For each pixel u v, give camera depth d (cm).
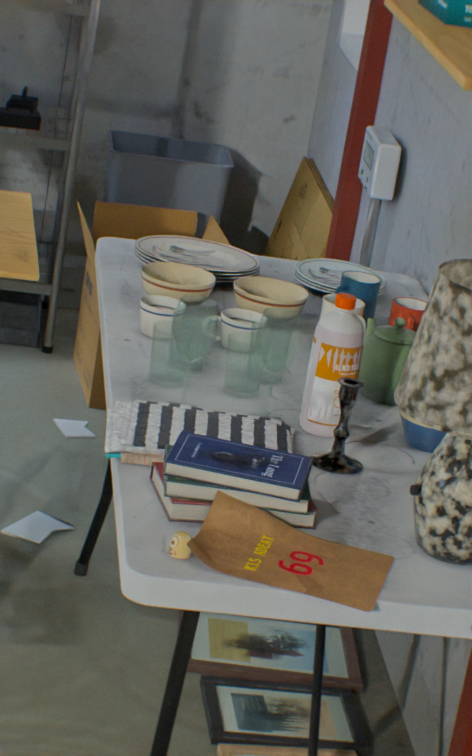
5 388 561.6
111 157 591.8
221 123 622.0
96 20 563.8
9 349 592.4
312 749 320.5
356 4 588.8
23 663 413.7
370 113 523.6
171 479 303.5
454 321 290.9
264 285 408.9
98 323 552.9
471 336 289.4
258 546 299.4
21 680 406.8
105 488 446.6
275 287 409.0
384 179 477.9
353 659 434.9
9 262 402.3
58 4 561.8
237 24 612.3
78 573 456.6
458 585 297.9
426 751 395.3
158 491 312.4
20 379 570.2
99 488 506.0
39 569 456.7
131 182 592.7
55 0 563.8
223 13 610.8
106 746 387.6
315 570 294.6
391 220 489.5
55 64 611.4
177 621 441.7
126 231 586.1
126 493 310.6
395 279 447.1
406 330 368.1
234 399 357.9
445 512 301.1
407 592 292.8
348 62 573.8
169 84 616.6
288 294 408.1
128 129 620.0
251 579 288.2
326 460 334.3
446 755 380.1
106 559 467.5
